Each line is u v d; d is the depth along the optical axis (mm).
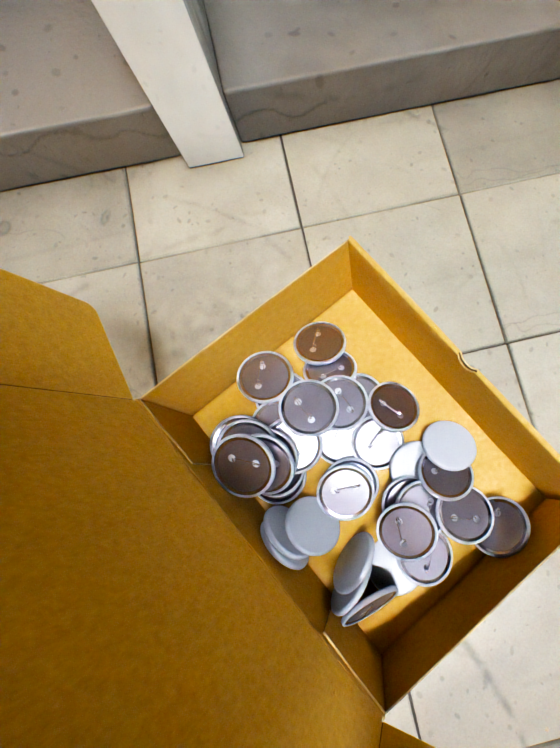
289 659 182
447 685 280
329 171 355
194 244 342
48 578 121
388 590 247
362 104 348
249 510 268
